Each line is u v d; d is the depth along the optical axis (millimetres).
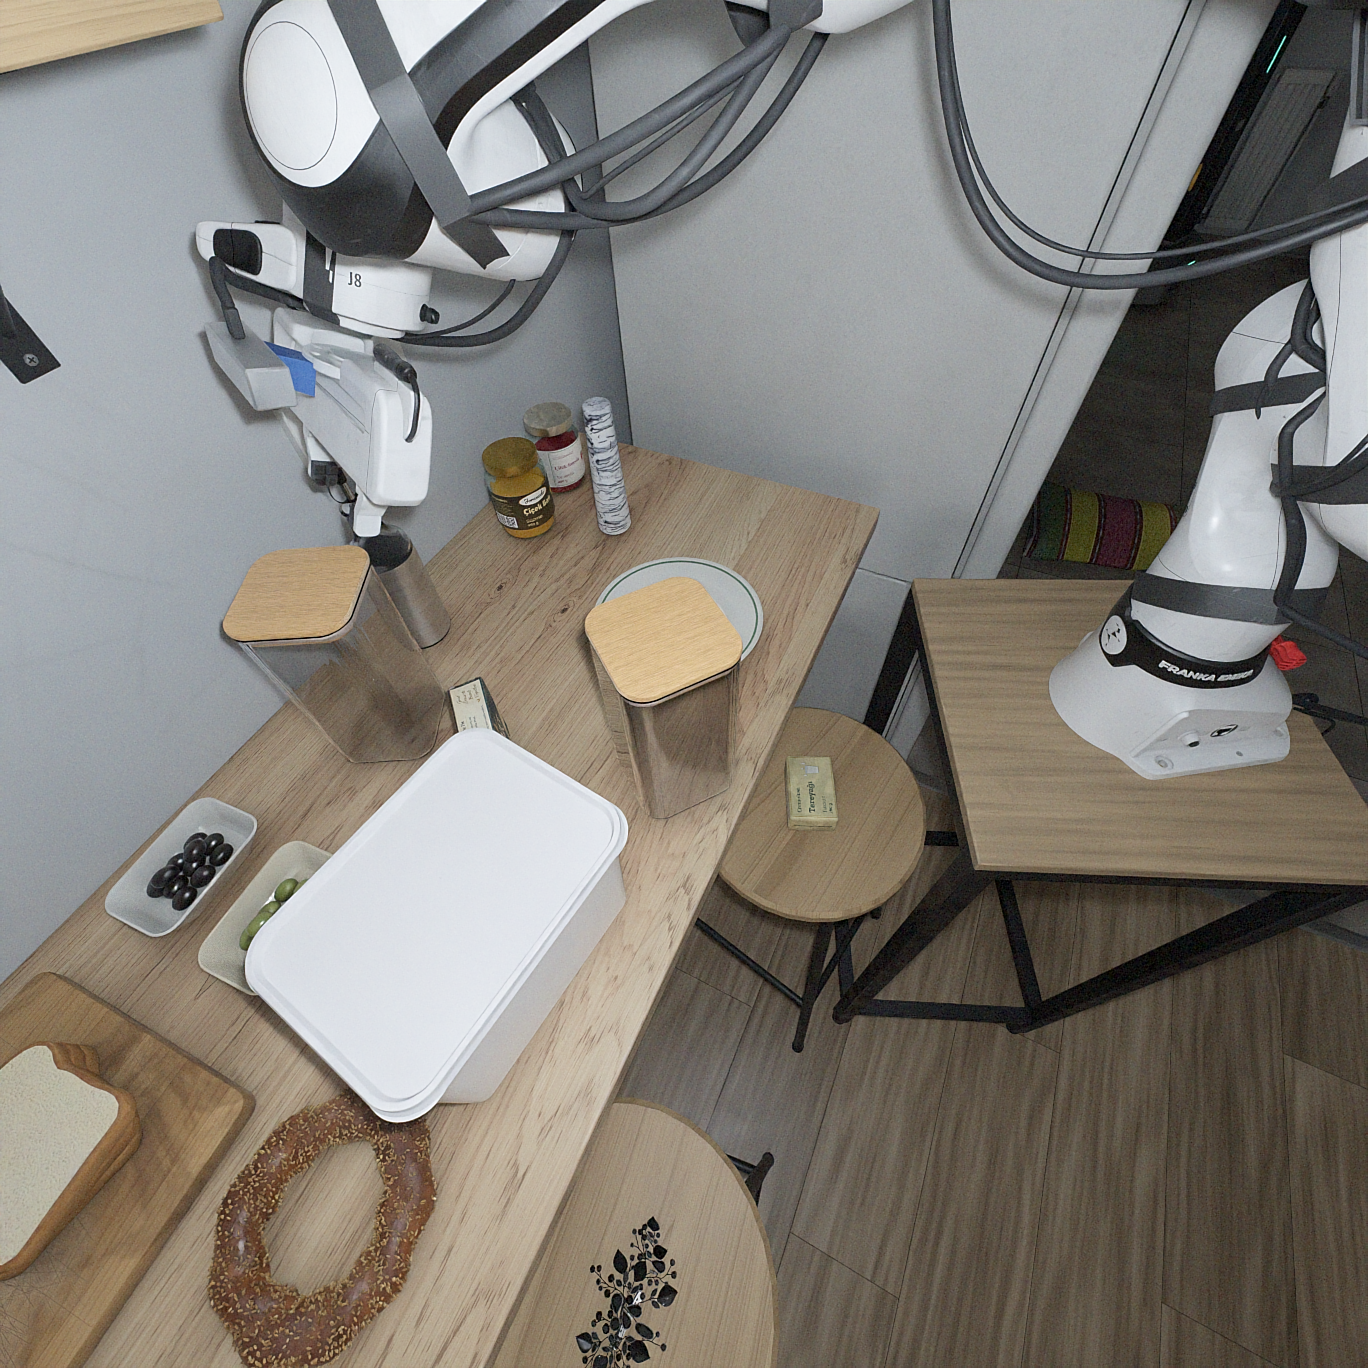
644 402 1059
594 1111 479
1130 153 610
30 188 415
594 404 732
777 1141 1205
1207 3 524
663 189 300
